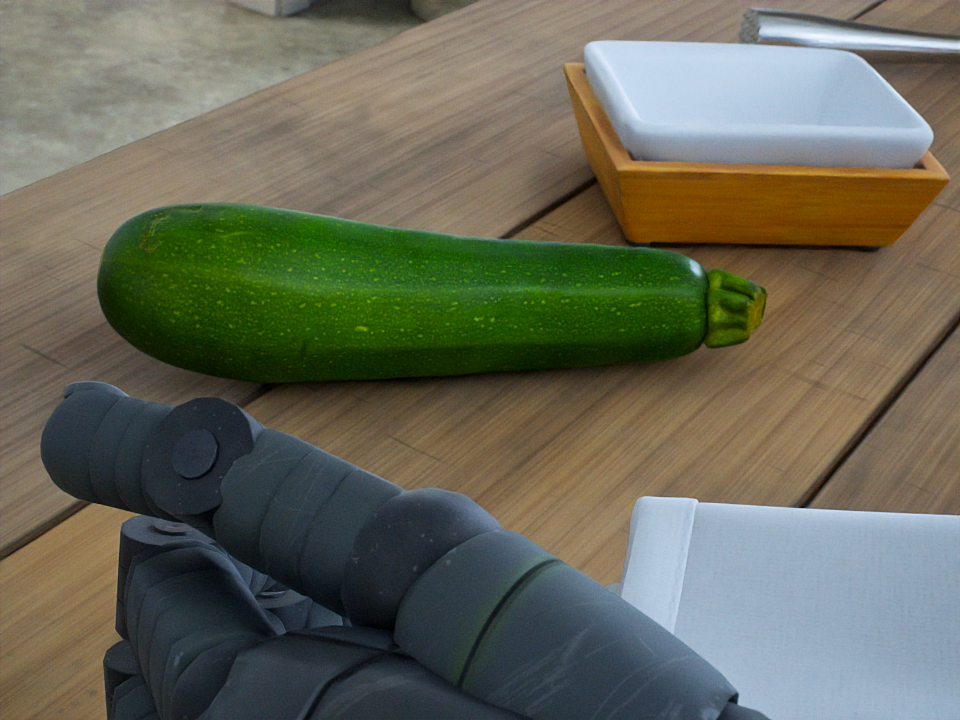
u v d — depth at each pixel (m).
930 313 0.557
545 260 0.477
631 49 0.619
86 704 0.354
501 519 0.429
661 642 0.181
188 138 0.620
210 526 0.213
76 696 0.356
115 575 0.393
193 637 0.199
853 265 0.584
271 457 0.208
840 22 0.747
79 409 0.223
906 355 0.529
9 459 0.429
